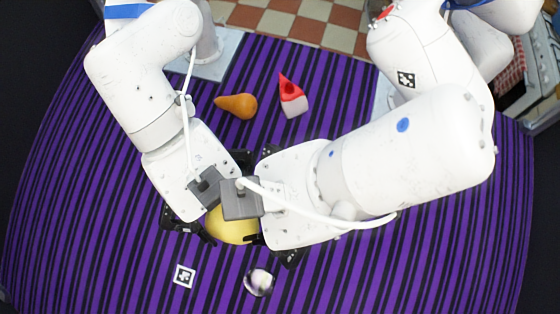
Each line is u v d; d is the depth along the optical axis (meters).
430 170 0.187
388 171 0.208
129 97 0.293
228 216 0.262
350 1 1.986
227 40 0.920
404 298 0.702
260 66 0.907
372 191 0.224
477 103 0.199
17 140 0.719
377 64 0.248
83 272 0.687
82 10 0.856
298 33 1.867
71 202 0.752
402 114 0.207
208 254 0.730
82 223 0.734
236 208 0.265
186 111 0.304
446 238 0.755
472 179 0.177
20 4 0.553
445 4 0.293
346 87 0.892
